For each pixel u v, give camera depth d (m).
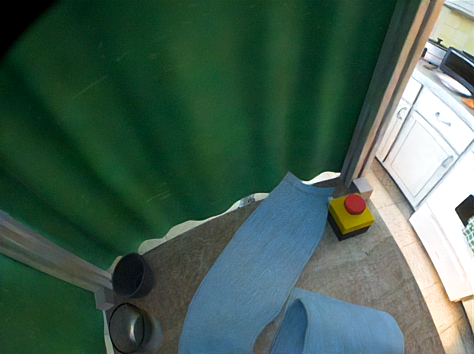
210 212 0.433
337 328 0.355
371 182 1.484
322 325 0.352
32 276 0.182
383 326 0.377
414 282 0.451
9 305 0.120
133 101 0.142
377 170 1.520
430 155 0.960
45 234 0.198
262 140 0.320
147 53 0.093
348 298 0.433
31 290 0.173
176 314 0.403
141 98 0.144
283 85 0.229
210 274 0.421
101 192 0.241
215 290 0.416
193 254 0.431
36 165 0.105
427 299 1.322
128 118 0.163
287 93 0.255
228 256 0.431
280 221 0.455
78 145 0.137
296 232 0.450
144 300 0.402
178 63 0.125
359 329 0.364
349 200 0.391
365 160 0.407
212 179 0.345
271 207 0.458
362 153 0.372
